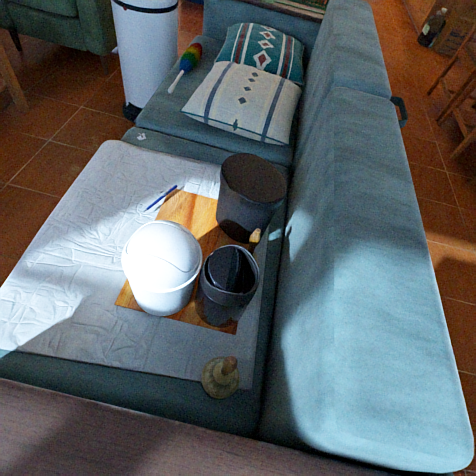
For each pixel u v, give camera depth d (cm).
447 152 213.5
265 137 104.8
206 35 162.4
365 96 81.4
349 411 35.4
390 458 35.9
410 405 36.5
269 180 73.9
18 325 62.8
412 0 384.0
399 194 59.6
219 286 56.0
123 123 172.1
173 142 105.3
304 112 123.0
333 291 45.5
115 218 82.4
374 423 34.9
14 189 133.4
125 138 102.9
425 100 256.4
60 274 70.3
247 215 73.8
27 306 65.1
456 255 156.0
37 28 177.9
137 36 140.6
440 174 196.2
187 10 281.5
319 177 68.4
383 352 39.8
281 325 68.4
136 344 64.6
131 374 61.4
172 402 59.9
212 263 57.8
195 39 155.7
